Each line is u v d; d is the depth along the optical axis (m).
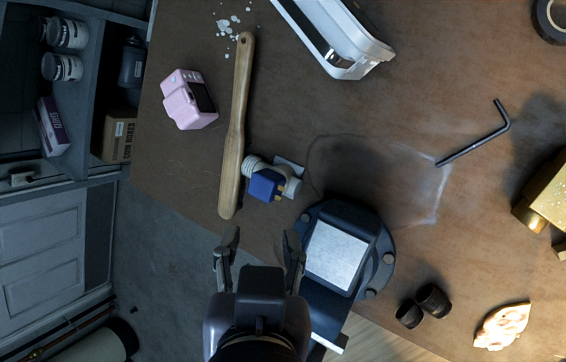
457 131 0.332
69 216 1.684
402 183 0.368
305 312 0.152
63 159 1.286
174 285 1.900
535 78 0.288
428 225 0.364
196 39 0.450
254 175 0.365
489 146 0.321
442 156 0.343
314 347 0.409
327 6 0.244
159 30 0.476
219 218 0.498
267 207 0.455
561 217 0.257
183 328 1.955
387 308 0.407
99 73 1.511
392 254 0.371
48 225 1.573
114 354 2.025
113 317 2.319
